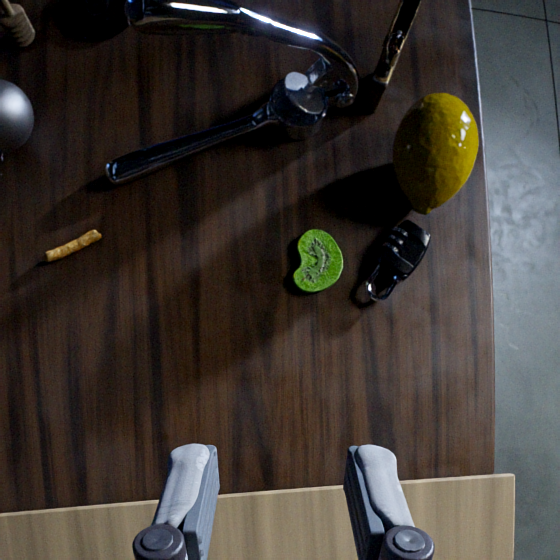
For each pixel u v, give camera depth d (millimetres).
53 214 337
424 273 363
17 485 372
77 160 331
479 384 380
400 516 120
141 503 371
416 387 378
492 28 970
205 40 319
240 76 327
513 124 1018
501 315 1101
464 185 352
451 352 375
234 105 331
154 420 370
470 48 330
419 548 110
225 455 378
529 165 1039
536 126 1021
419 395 379
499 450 1158
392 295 364
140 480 377
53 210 337
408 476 390
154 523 119
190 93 327
